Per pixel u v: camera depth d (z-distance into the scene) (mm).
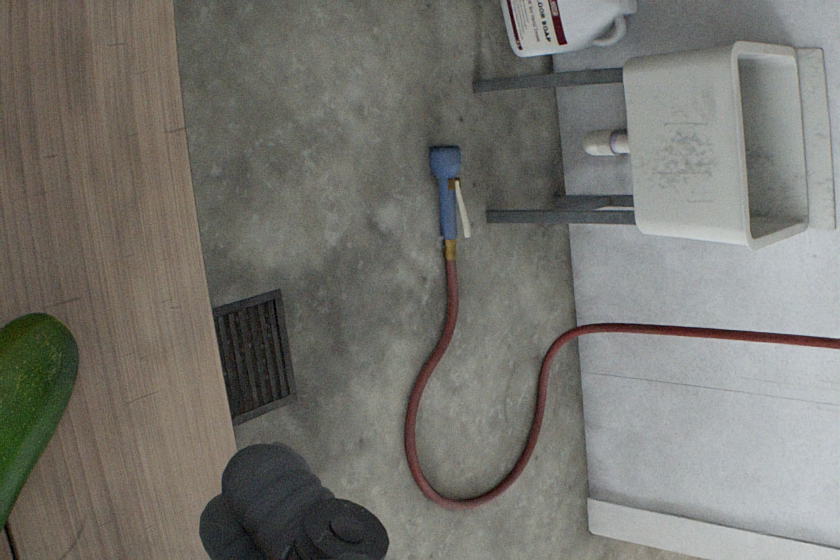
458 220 1921
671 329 1967
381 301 1795
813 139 1749
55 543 455
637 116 1659
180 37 1344
